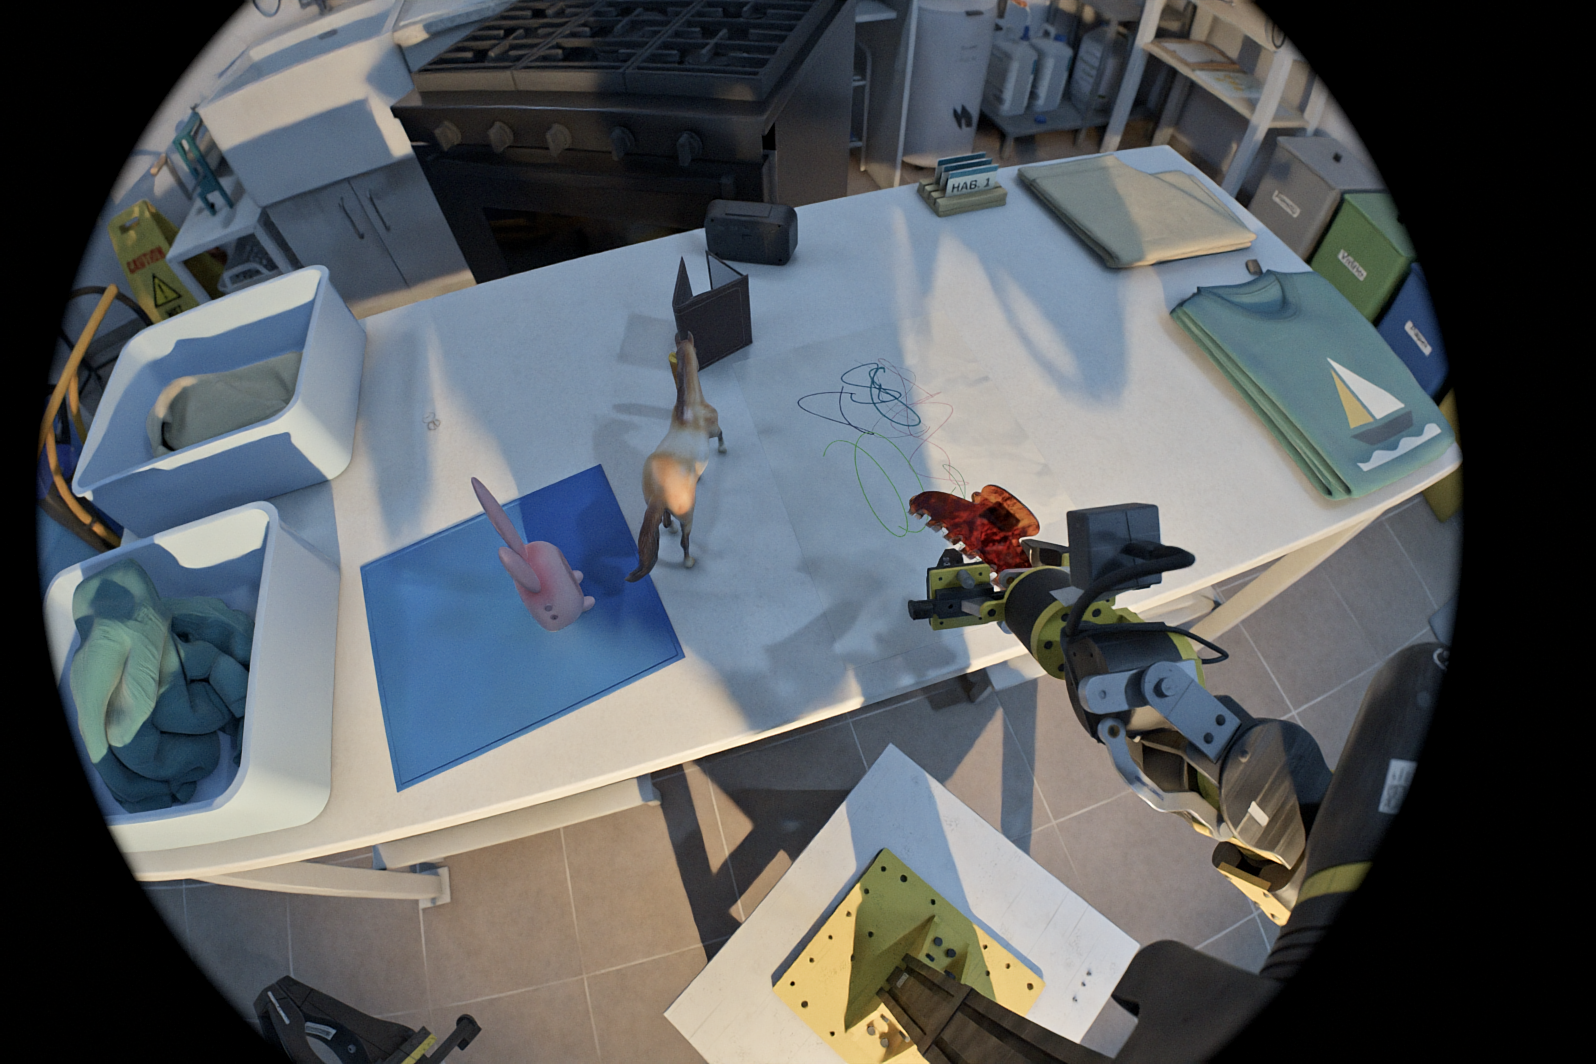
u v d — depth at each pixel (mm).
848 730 1312
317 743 540
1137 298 817
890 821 793
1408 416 641
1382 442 625
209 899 1166
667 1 1165
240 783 432
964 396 741
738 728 554
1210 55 1939
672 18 1096
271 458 681
